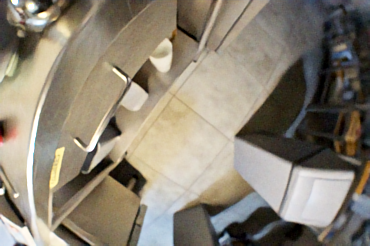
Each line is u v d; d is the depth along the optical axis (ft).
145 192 3.145
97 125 0.623
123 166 3.030
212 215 3.395
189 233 2.298
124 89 0.461
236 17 1.256
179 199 3.235
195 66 2.908
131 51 0.472
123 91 0.462
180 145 3.072
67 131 0.381
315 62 3.165
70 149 0.461
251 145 2.269
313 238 2.524
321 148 1.190
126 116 2.210
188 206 3.284
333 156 0.875
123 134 2.238
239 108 3.085
